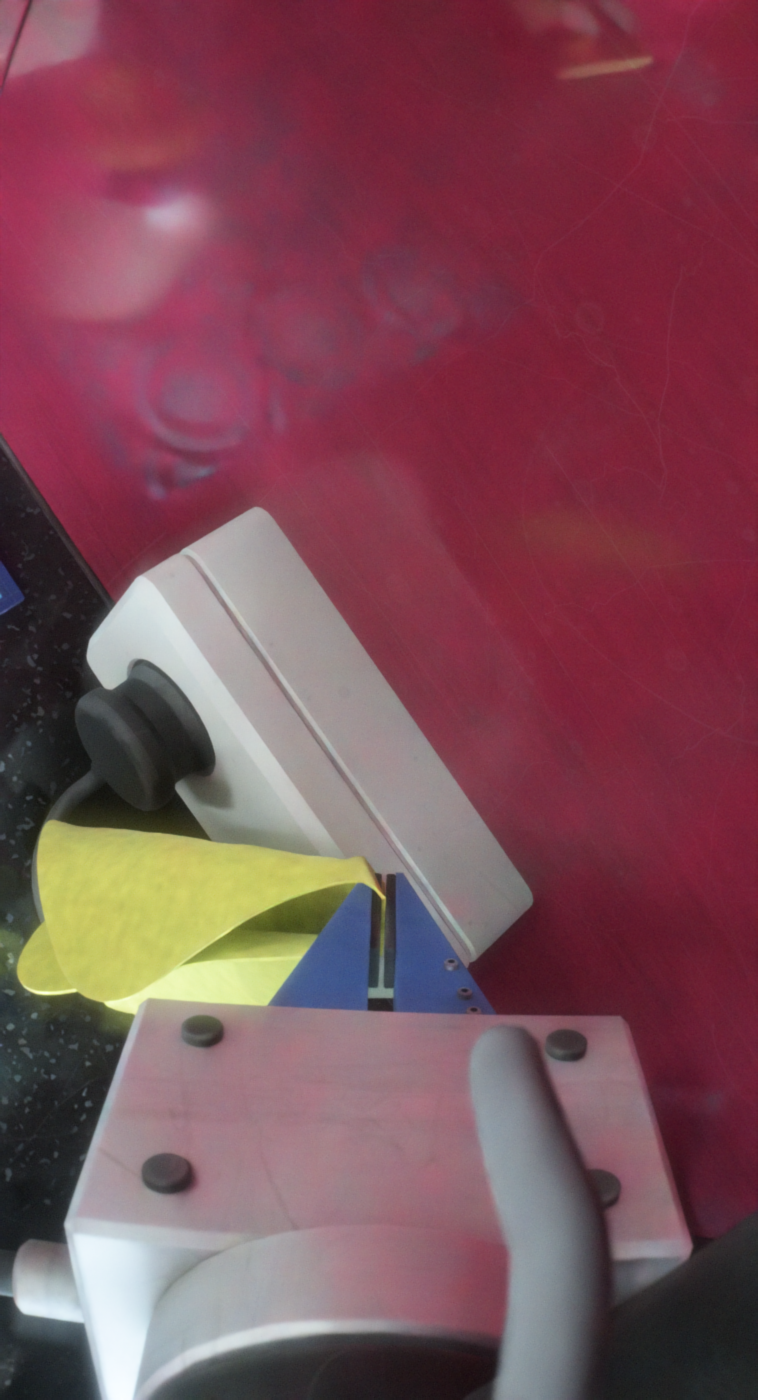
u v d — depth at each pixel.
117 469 0.366
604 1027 0.158
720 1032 0.292
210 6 0.212
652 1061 0.327
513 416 0.226
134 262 0.291
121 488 0.372
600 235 0.184
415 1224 0.119
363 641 0.316
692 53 0.148
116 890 0.268
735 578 0.207
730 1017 0.285
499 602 0.263
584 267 0.190
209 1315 0.105
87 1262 0.117
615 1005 0.325
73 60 0.256
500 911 0.318
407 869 0.309
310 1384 0.091
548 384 0.214
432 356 0.233
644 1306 0.066
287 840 0.312
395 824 0.309
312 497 0.294
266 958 0.240
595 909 0.305
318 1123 0.136
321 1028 0.156
